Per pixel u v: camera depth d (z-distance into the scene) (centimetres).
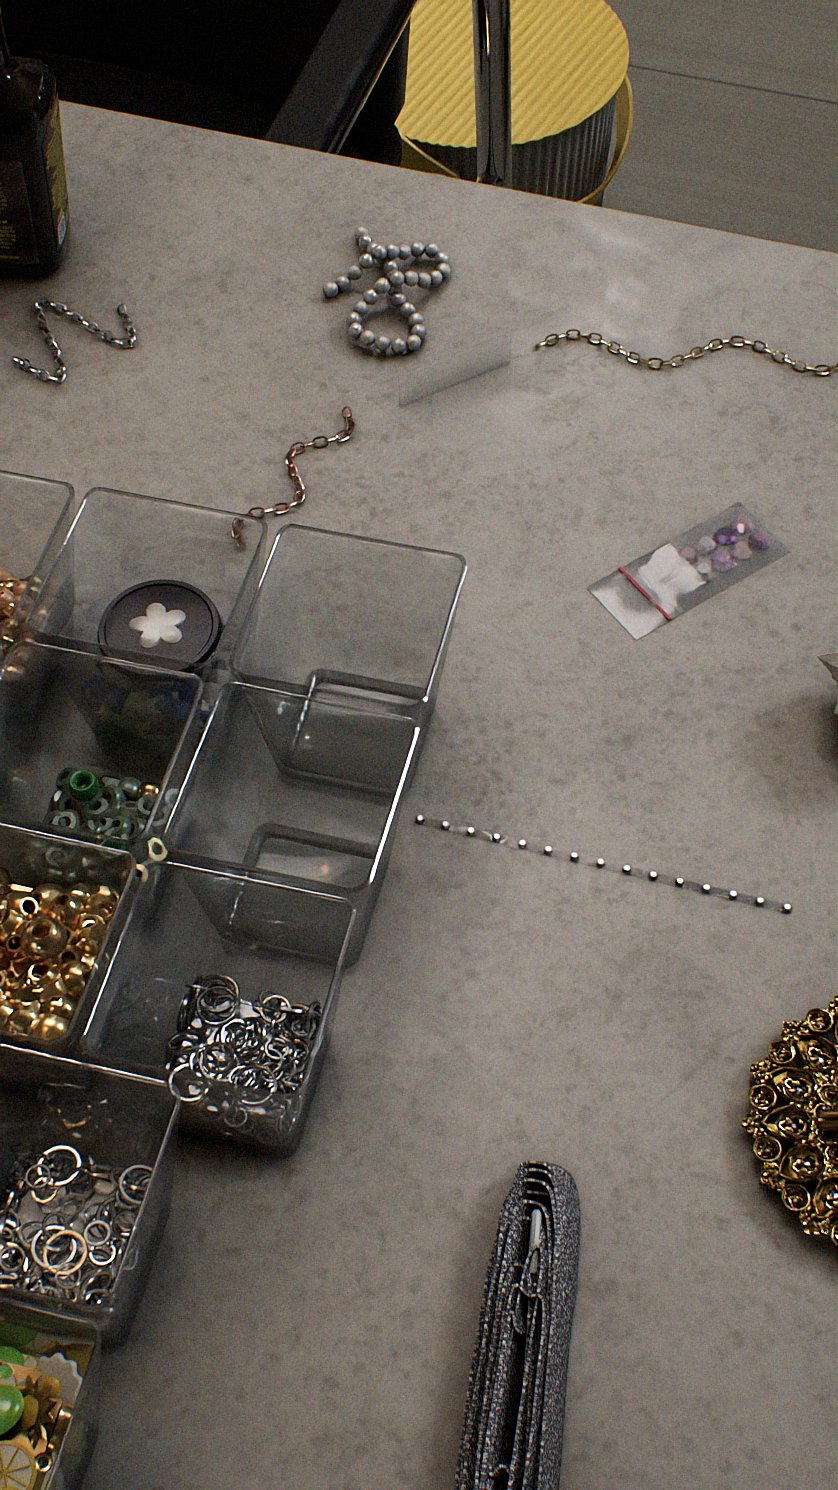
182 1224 50.8
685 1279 49.8
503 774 58.9
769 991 54.5
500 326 70.2
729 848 57.3
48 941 48.4
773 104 197.2
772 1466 47.1
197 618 57.7
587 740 59.6
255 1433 47.7
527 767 59.0
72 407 68.0
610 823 57.8
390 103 120.0
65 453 66.8
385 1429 47.7
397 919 56.0
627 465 66.2
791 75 199.9
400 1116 52.5
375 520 64.9
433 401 68.0
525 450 66.6
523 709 60.3
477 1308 49.4
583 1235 50.5
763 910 56.1
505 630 62.1
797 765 59.0
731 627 62.1
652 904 56.2
